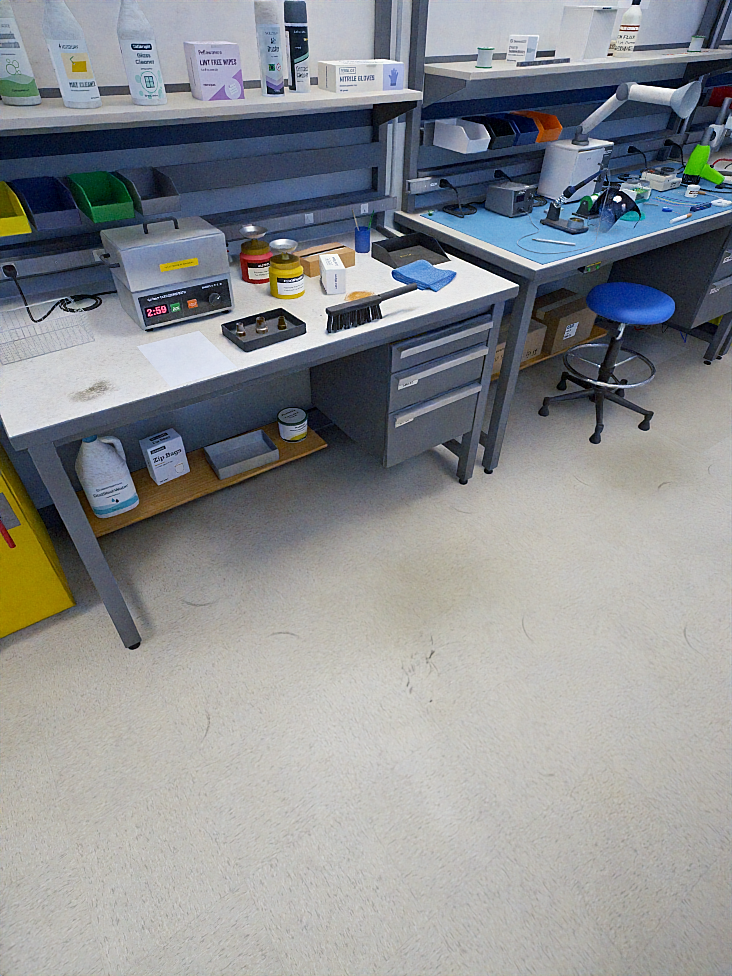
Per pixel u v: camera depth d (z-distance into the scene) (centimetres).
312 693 165.0
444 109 213.3
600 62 211.5
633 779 149.2
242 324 147.2
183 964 119.6
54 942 122.1
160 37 152.4
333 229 213.5
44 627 180.5
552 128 220.9
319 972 119.0
